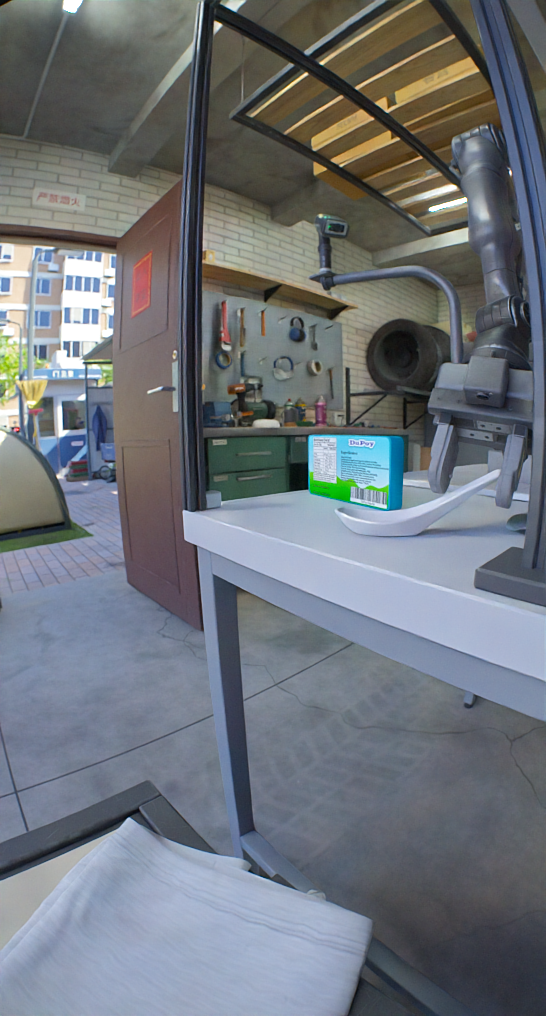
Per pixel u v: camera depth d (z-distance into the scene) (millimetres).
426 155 624
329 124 1003
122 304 1820
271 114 954
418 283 3854
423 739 990
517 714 1028
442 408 307
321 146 1140
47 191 1503
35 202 1483
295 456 2154
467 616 194
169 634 1654
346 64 715
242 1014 114
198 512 420
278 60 1077
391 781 849
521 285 551
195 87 311
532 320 167
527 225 154
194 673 1367
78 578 2304
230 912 174
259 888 188
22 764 836
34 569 2440
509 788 759
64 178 1538
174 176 1944
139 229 1619
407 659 240
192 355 396
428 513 299
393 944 440
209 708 1171
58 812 708
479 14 118
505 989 319
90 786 808
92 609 1870
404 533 308
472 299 3838
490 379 270
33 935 137
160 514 1763
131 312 1749
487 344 305
